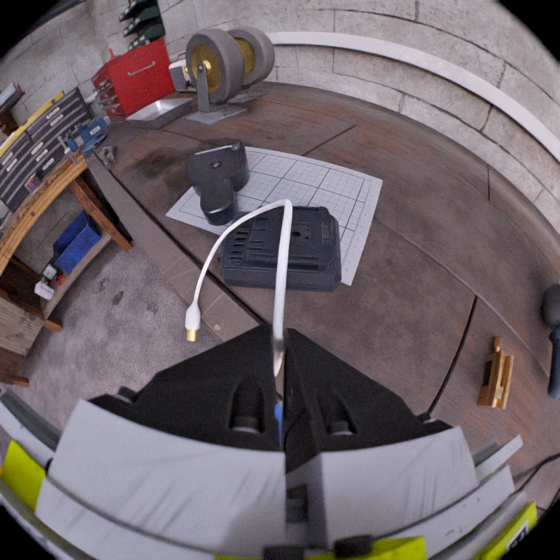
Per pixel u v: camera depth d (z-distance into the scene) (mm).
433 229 221
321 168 272
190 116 429
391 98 396
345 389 56
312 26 316
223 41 212
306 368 65
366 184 254
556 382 78
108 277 1374
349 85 441
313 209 187
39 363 1040
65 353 1095
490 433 107
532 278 176
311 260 161
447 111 313
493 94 170
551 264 181
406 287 190
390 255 207
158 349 1113
